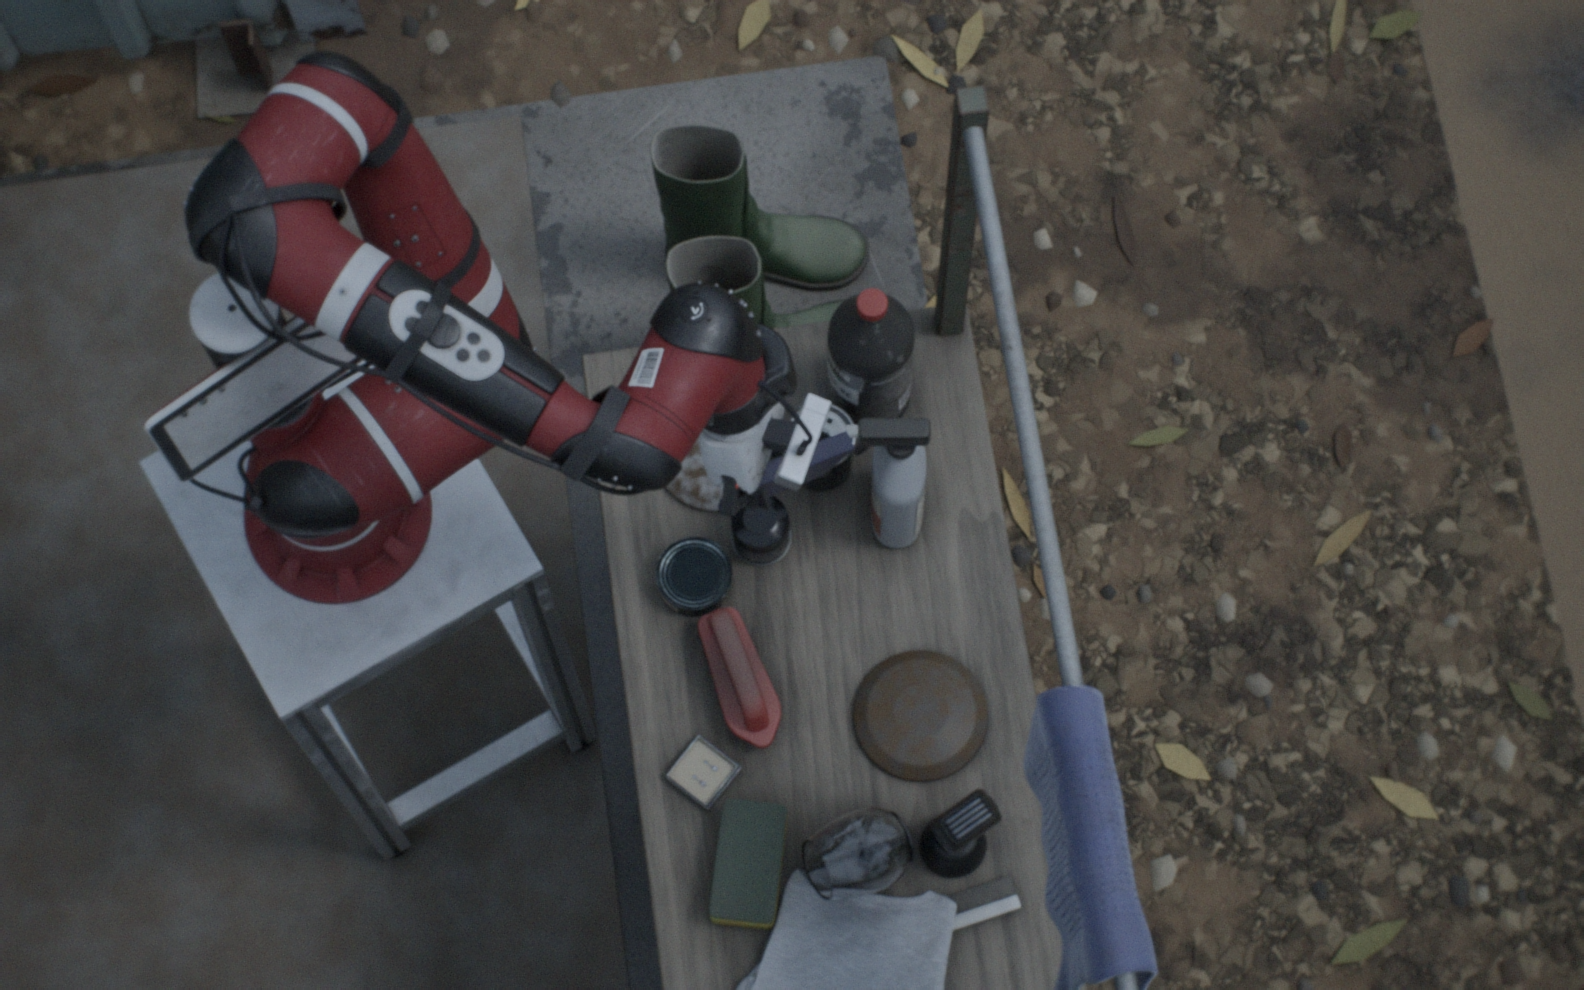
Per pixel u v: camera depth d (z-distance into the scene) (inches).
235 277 99.91
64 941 153.10
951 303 127.27
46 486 161.43
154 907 153.64
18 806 155.51
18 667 158.04
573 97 169.05
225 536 126.55
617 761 156.14
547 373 99.93
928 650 126.16
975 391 130.04
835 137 168.01
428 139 168.09
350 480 111.91
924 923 121.62
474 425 113.30
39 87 169.63
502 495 160.95
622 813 155.21
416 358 99.30
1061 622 104.05
